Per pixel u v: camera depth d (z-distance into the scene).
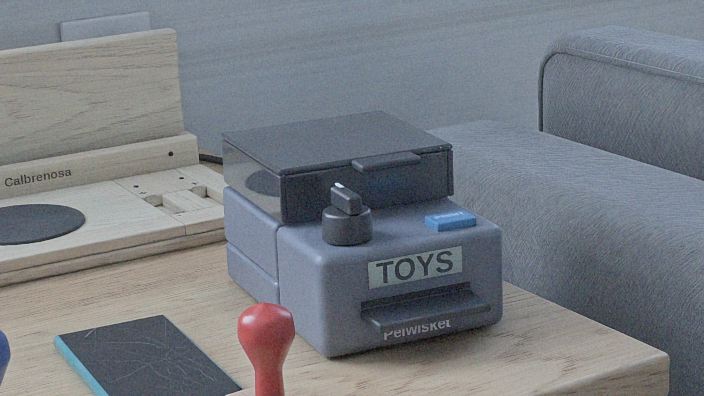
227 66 1.466
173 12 1.425
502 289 0.944
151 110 1.268
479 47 1.615
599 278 1.066
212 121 1.471
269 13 1.477
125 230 1.106
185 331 0.966
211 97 1.465
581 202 1.103
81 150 1.246
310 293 0.906
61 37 1.367
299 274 0.919
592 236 1.076
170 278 1.062
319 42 1.513
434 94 1.598
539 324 0.953
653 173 1.150
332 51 1.523
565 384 0.867
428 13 1.572
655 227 1.041
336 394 0.865
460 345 0.926
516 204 1.147
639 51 1.242
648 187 1.117
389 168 0.942
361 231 0.902
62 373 0.910
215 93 1.466
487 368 0.892
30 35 1.359
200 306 1.007
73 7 1.374
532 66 1.657
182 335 0.935
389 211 0.964
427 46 1.580
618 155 1.207
